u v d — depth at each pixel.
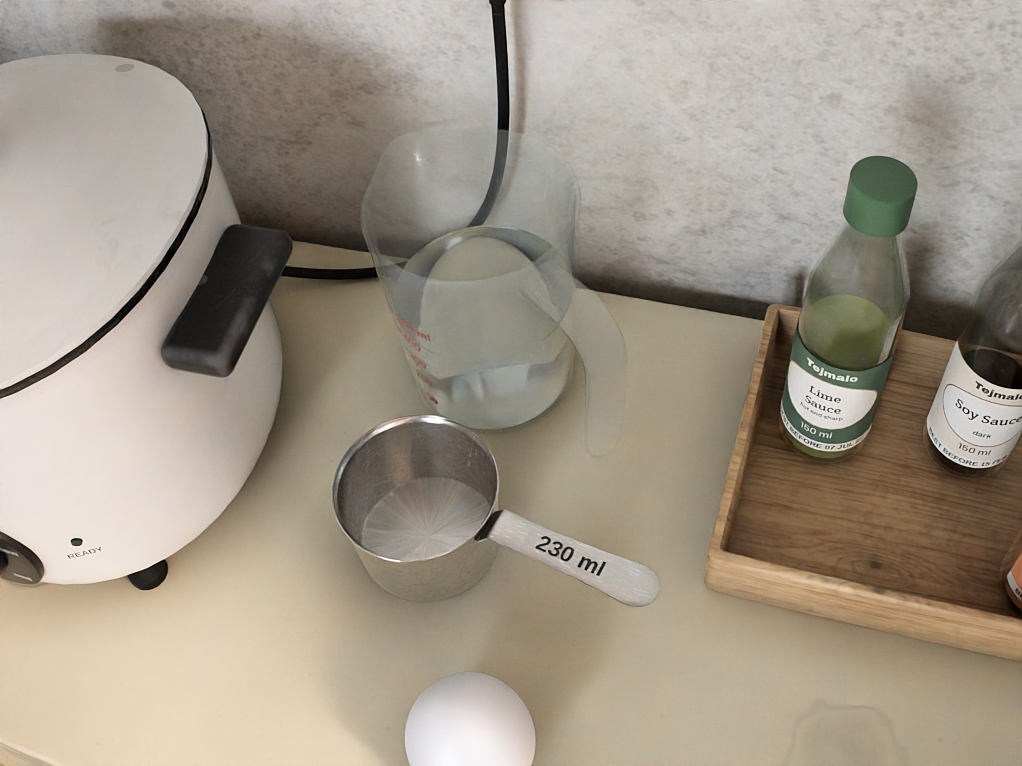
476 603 0.524
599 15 0.513
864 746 0.463
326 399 0.607
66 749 0.489
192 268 0.463
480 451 0.524
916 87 0.489
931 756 0.456
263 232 0.485
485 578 0.532
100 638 0.525
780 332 0.587
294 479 0.576
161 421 0.474
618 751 0.473
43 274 0.420
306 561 0.545
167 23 0.597
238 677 0.508
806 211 0.572
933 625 0.474
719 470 0.558
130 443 0.465
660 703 0.485
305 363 0.624
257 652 0.516
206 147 0.476
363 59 0.579
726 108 0.535
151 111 0.485
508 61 0.552
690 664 0.496
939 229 0.552
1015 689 0.470
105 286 0.423
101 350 0.425
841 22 0.475
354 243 0.708
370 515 0.557
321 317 0.644
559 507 0.553
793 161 0.548
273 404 0.570
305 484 0.574
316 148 0.646
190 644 0.521
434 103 0.590
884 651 0.489
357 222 0.690
